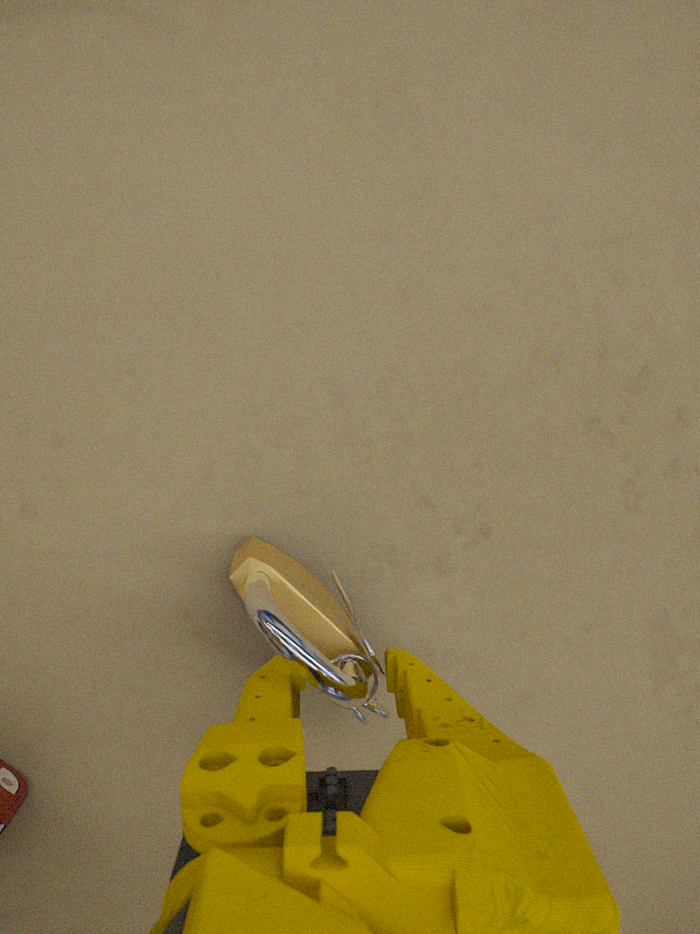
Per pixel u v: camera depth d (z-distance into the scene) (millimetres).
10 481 213
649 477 243
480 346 233
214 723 225
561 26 232
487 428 234
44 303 212
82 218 213
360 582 230
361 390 228
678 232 241
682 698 249
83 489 216
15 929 219
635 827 248
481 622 237
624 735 246
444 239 229
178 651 222
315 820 92
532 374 236
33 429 213
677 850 251
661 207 240
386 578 231
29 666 216
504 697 239
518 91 231
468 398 233
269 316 222
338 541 228
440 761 110
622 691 245
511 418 235
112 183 214
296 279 223
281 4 219
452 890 90
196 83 216
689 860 252
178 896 83
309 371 225
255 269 221
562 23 232
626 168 238
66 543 216
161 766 223
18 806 202
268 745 114
